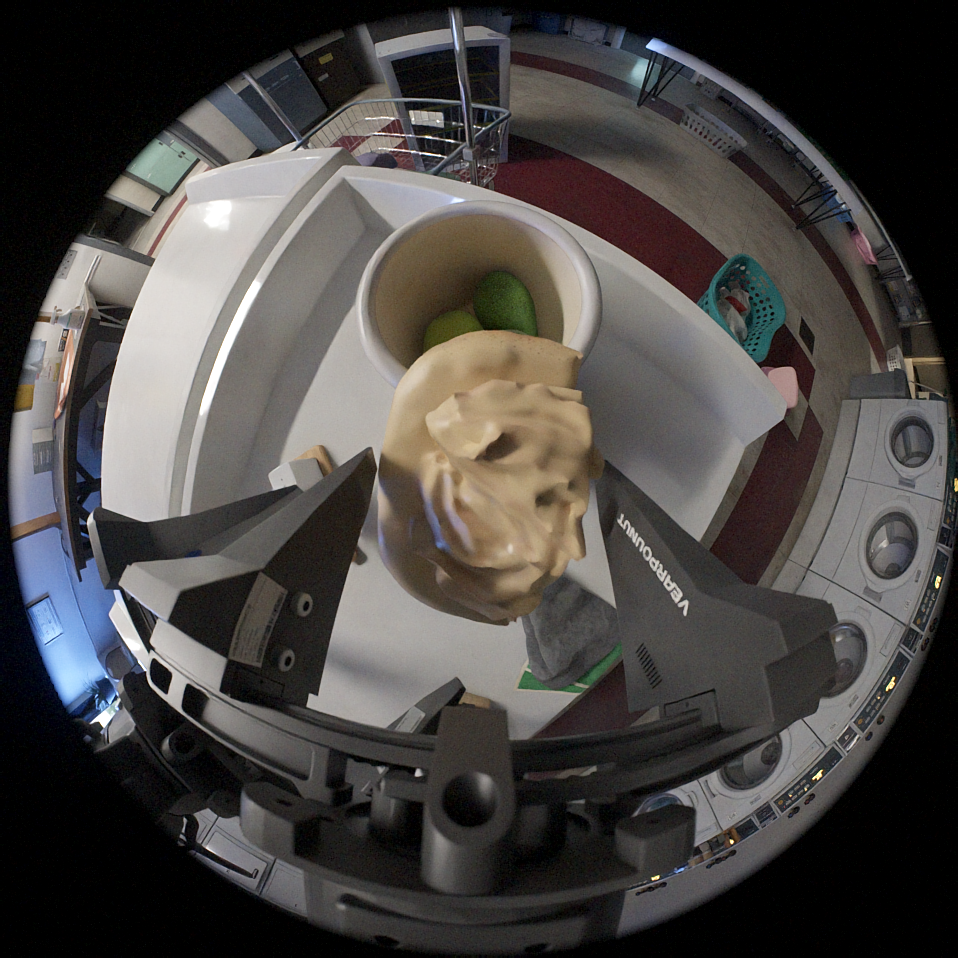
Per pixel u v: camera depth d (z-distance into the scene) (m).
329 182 0.235
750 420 0.308
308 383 0.362
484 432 0.073
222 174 0.212
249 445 0.373
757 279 0.831
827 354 0.989
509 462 0.074
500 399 0.075
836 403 1.039
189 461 0.305
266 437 0.376
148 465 0.398
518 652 0.412
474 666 0.419
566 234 0.175
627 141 0.853
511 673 0.420
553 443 0.073
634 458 0.362
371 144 0.923
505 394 0.075
